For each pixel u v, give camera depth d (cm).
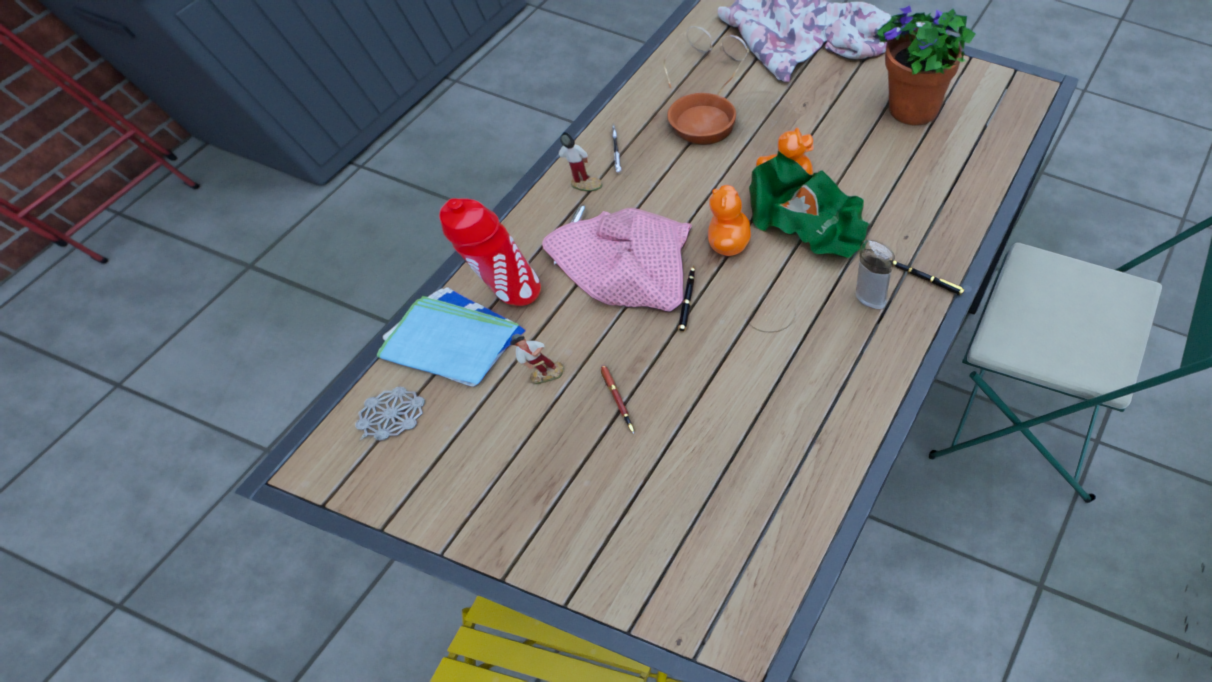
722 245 92.9
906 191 103.6
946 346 92.5
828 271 97.0
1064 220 197.9
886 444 86.2
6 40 147.8
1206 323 100.7
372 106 192.8
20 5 156.1
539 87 211.3
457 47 208.6
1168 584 155.2
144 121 186.0
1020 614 150.9
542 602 76.6
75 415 161.1
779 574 79.0
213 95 164.2
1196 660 148.5
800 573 79.1
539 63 215.5
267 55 163.2
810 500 82.8
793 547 80.3
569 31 222.0
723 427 86.3
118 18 148.1
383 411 85.2
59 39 164.2
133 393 164.0
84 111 174.1
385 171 195.0
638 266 90.3
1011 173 106.0
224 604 145.0
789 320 93.3
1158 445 169.6
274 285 177.8
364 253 183.1
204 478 155.9
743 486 83.2
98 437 158.9
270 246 183.0
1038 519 160.2
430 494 81.2
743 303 94.1
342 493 80.8
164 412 162.1
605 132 106.0
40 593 144.4
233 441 159.9
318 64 174.5
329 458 82.4
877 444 86.2
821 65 114.1
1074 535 159.0
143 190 188.8
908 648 147.0
